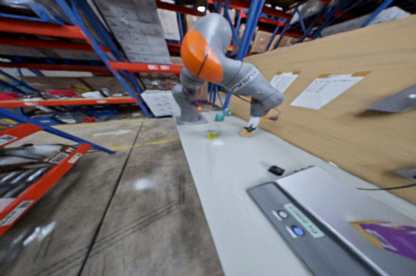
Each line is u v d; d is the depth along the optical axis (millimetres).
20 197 570
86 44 1661
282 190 307
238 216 284
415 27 236
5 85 1835
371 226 195
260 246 233
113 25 1673
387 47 272
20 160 718
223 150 548
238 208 302
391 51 269
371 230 192
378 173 359
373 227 191
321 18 2300
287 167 448
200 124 860
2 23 970
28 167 720
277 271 203
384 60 281
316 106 447
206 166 446
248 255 221
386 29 265
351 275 181
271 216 270
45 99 1664
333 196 270
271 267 207
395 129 302
